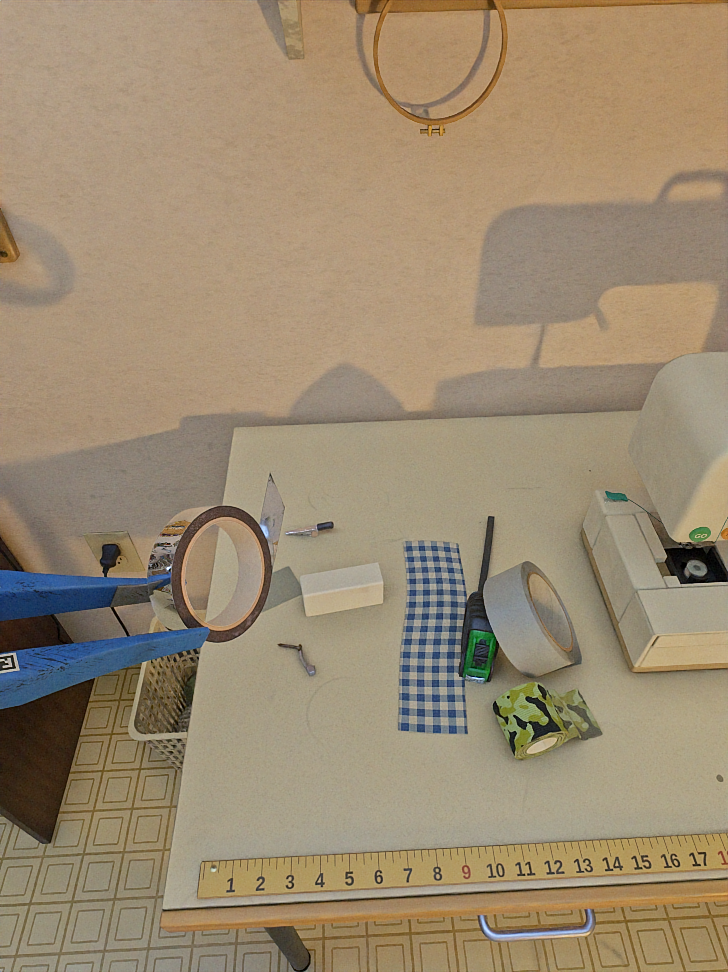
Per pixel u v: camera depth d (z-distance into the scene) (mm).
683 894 531
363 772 603
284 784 597
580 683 662
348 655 689
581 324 878
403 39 629
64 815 1265
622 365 933
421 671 674
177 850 560
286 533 806
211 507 457
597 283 834
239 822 575
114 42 620
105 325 846
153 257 780
